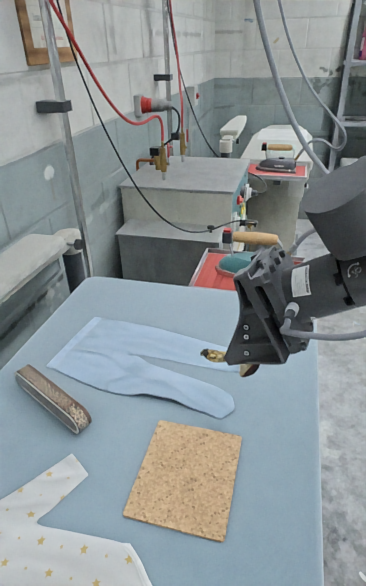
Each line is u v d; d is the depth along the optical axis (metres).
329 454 1.671
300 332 0.329
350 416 1.835
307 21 3.036
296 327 0.379
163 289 1.122
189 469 0.645
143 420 0.735
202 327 0.969
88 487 0.627
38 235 1.097
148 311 1.032
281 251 0.414
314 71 3.193
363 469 1.610
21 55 1.076
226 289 1.160
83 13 1.344
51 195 1.287
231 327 0.967
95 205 1.589
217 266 1.239
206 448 0.677
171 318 1.004
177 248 1.609
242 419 0.732
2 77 1.022
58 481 0.635
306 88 3.268
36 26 1.101
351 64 2.839
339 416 1.836
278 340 0.395
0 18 0.987
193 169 1.892
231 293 1.096
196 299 1.075
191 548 0.548
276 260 0.398
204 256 1.321
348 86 3.188
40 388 0.750
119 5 1.591
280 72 3.256
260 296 0.380
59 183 1.324
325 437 1.742
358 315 2.497
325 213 0.299
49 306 1.353
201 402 0.765
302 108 3.352
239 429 0.713
